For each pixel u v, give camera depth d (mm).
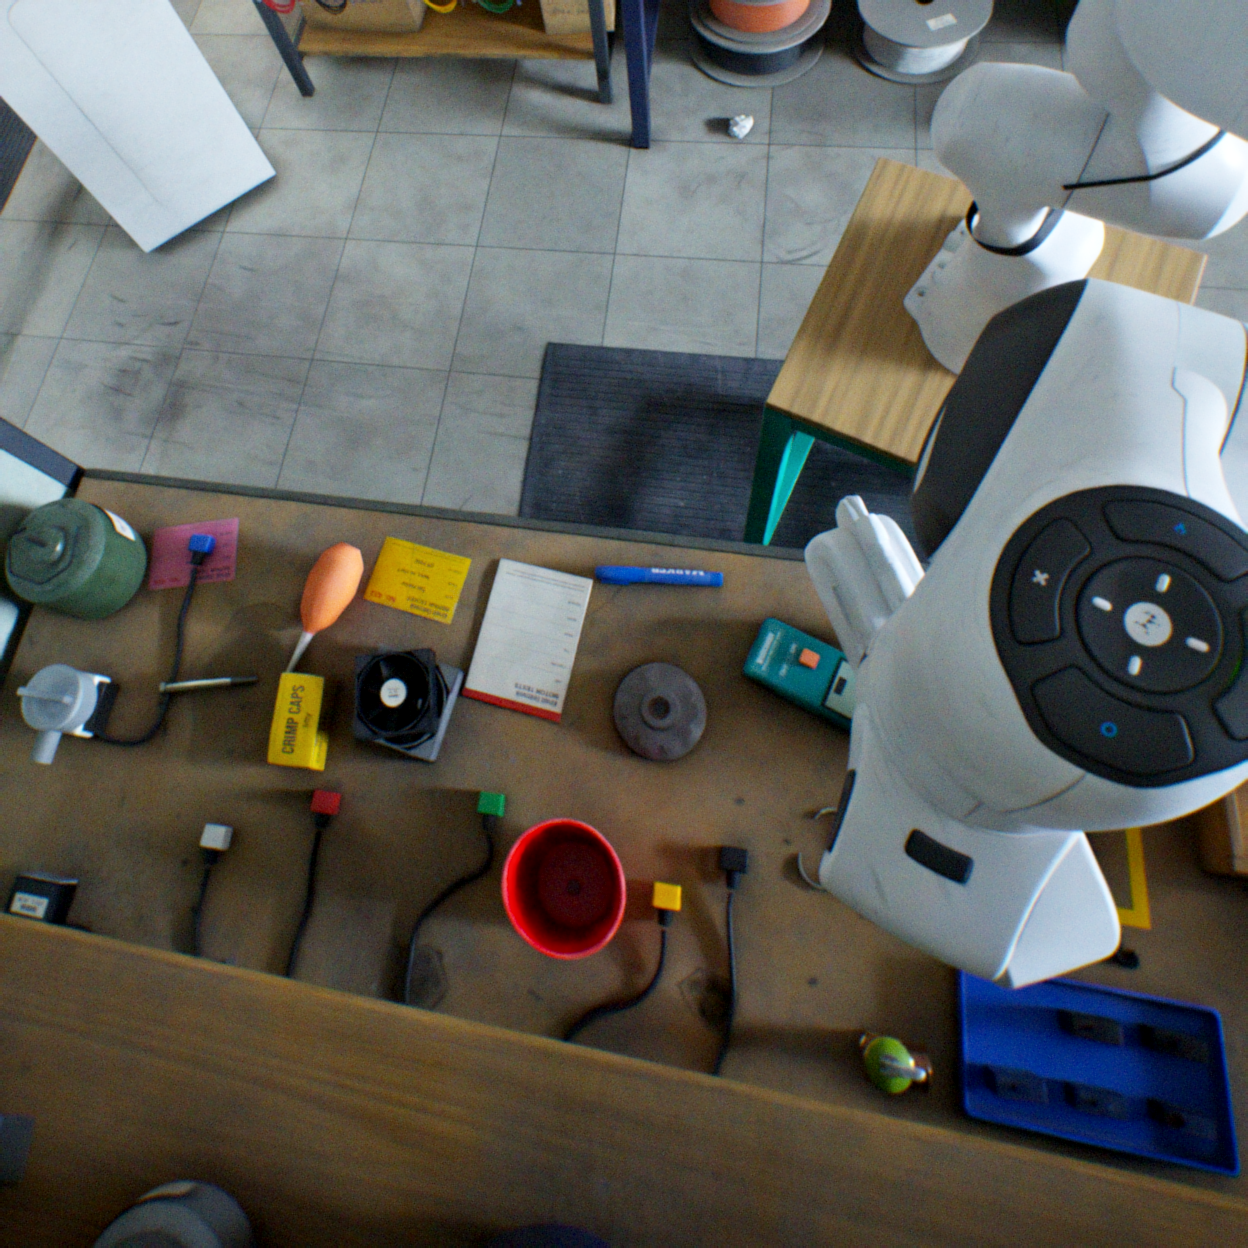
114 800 1030
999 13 2395
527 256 2280
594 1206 456
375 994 912
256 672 1069
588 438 2042
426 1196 467
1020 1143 795
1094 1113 774
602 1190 458
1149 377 288
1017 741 246
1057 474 263
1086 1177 434
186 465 2163
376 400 2165
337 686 1049
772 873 908
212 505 1171
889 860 347
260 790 1012
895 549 448
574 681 1014
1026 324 320
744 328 2108
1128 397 283
